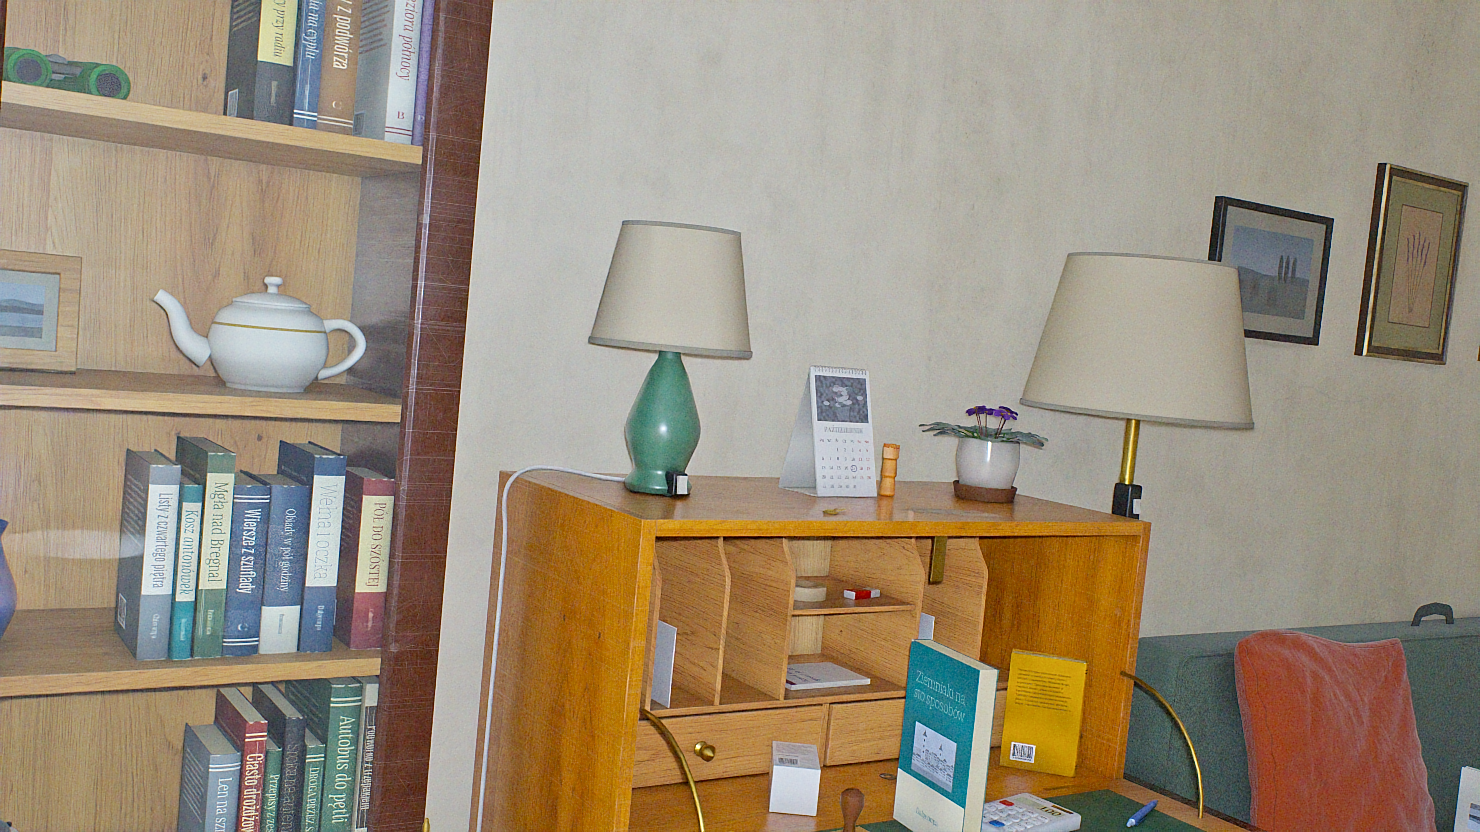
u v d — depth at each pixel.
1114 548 2.159
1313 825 2.513
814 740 2.042
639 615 1.652
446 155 1.529
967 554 2.236
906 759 1.846
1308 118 2.925
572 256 2.044
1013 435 2.225
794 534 1.763
